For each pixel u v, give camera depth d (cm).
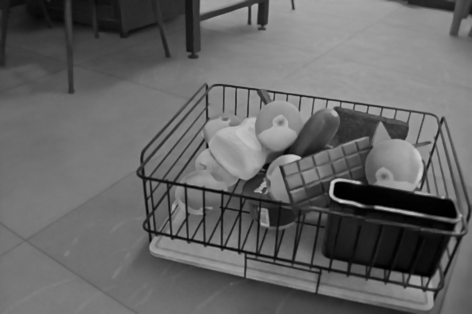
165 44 159.4
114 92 133.3
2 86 135.7
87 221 81.4
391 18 228.3
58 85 137.1
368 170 60.9
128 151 103.6
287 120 70.7
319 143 70.1
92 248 75.3
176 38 183.5
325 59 165.6
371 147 64.2
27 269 70.4
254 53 169.0
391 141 59.6
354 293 63.1
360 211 55.4
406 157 57.6
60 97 129.3
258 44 179.2
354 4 254.8
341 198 60.9
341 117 84.5
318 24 210.7
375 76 151.8
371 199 59.7
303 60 163.7
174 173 96.2
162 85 138.9
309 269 67.0
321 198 61.1
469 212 54.6
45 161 98.8
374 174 59.8
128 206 85.7
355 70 156.3
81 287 67.7
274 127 70.7
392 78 150.8
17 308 63.6
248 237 73.0
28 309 63.5
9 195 87.4
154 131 112.5
